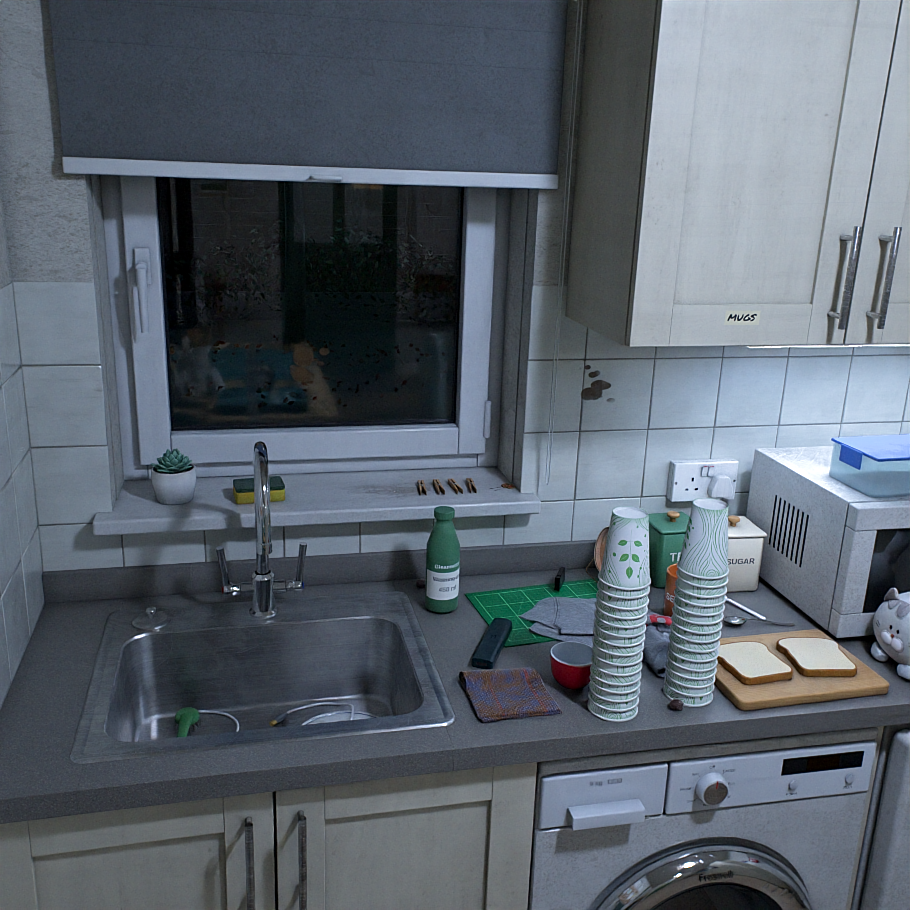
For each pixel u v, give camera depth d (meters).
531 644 1.708
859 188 1.579
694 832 1.584
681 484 2.011
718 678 1.586
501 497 1.935
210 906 1.420
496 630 1.710
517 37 1.678
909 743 1.579
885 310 1.609
